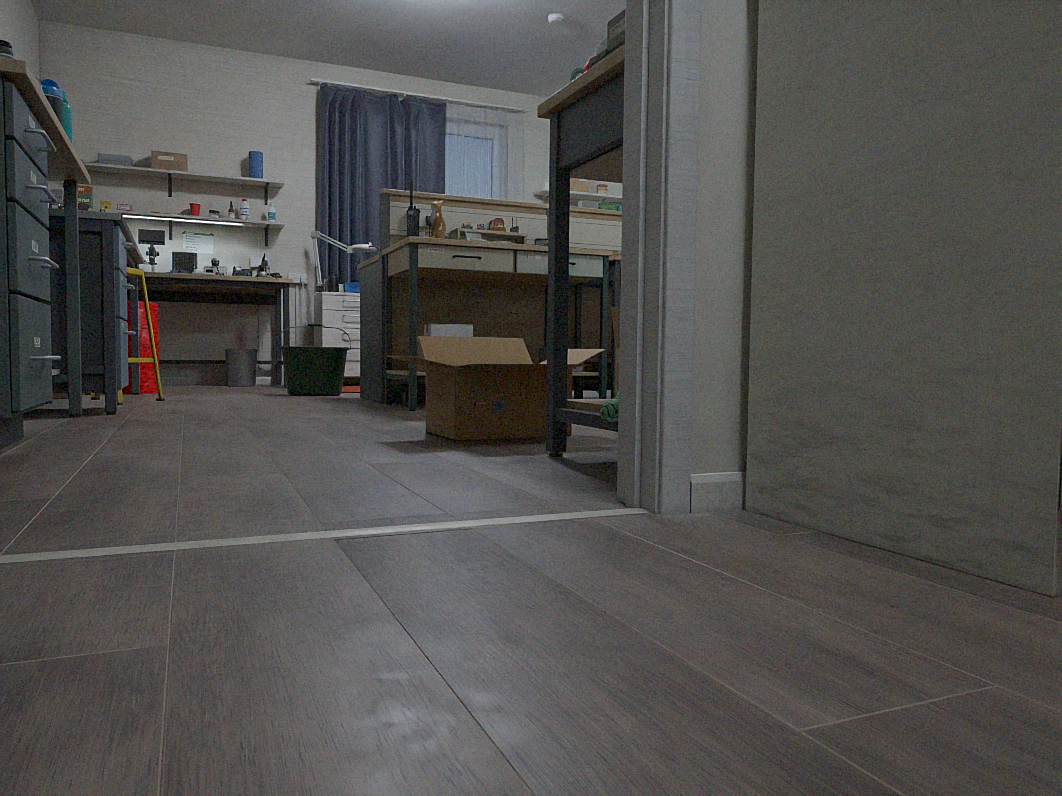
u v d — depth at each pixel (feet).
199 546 3.302
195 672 2.010
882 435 3.396
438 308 13.312
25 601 2.565
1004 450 2.888
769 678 2.013
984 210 2.950
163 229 19.417
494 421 7.680
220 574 2.902
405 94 21.250
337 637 2.270
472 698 1.877
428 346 8.416
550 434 6.387
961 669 2.087
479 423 7.611
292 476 5.236
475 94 22.358
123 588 2.719
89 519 3.825
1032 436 2.792
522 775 1.535
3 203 5.941
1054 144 2.709
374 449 6.776
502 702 1.857
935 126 3.138
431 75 21.531
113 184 18.940
